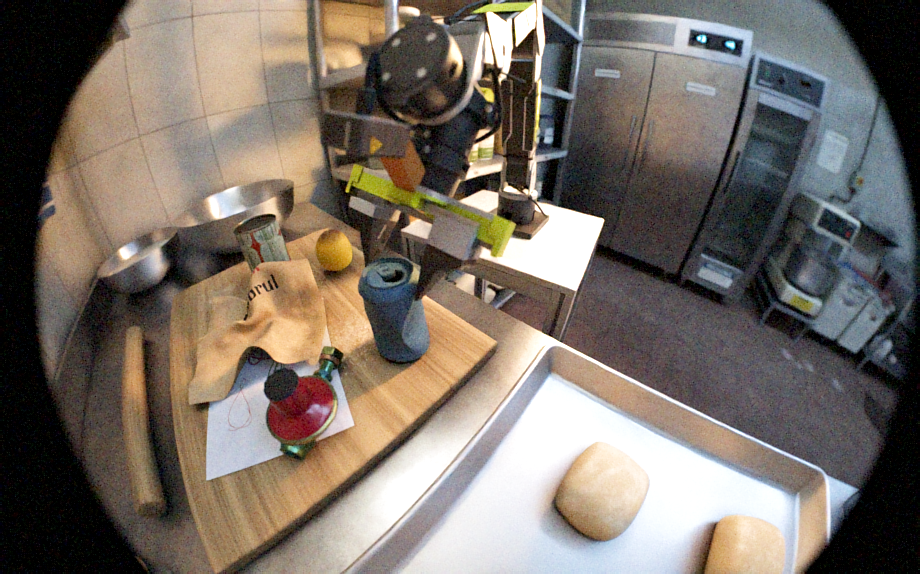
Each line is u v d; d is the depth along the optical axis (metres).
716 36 0.948
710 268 1.638
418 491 0.196
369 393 0.253
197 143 0.495
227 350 0.264
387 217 0.258
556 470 0.212
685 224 1.631
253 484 0.156
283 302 0.329
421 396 0.256
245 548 0.110
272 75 0.577
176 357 0.243
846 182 0.994
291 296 0.330
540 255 0.517
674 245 1.746
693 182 1.478
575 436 0.240
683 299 1.774
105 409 0.157
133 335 0.240
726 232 1.903
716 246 1.715
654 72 1.311
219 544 0.103
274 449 0.187
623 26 1.271
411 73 0.140
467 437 0.243
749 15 0.994
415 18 0.136
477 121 0.212
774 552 0.077
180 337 0.272
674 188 1.583
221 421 0.194
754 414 0.937
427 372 0.281
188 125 0.454
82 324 0.199
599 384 0.276
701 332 1.474
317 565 0.129
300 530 0.149
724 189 1.351
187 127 0.454
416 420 0.238
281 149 0.709
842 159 0.960
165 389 0.221
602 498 0.155
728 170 1.304
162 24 0.258
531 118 0.435
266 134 0.650
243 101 0.549
